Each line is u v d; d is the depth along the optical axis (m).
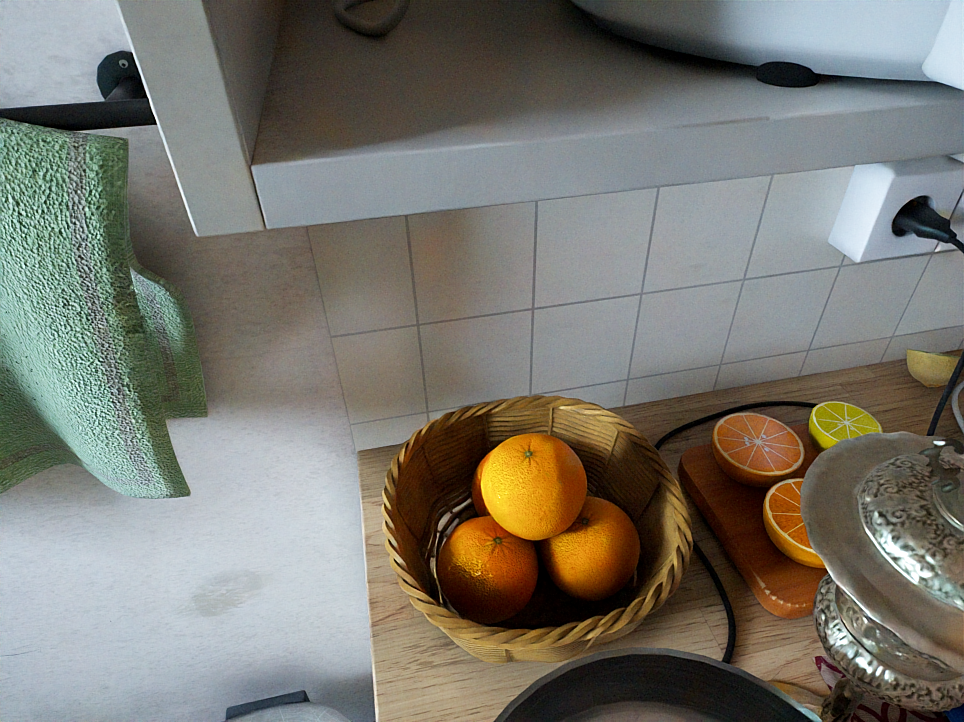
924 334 0.711
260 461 0.608
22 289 0.359
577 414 0.550
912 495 0.241
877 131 0.191
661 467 0.485
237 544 0.674
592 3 0.243
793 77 0.201
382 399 0.592
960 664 0.208
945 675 0.256
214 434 0.576
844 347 0.694
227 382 0.544
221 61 0.142
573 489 0.428
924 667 0.255
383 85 0.212
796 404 0.663
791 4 0.187
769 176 0.536
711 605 0.490
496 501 0.431
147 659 0.765
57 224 0.343
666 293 0.590
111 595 0.679
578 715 0.282
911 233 0.559
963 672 0.207
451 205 0.175
